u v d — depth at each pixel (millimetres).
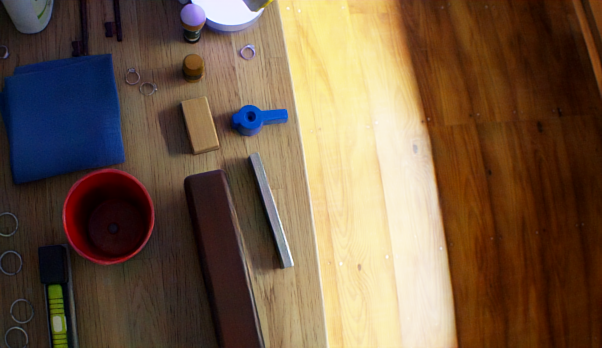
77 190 754
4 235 828
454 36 1831
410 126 1774
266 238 830
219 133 857
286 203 839
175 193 841
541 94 1798
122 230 823
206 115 843
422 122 1776
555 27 1846
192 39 867
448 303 1676
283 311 812
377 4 1848
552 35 1840
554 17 1854
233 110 863
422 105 1788
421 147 1762
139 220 827
